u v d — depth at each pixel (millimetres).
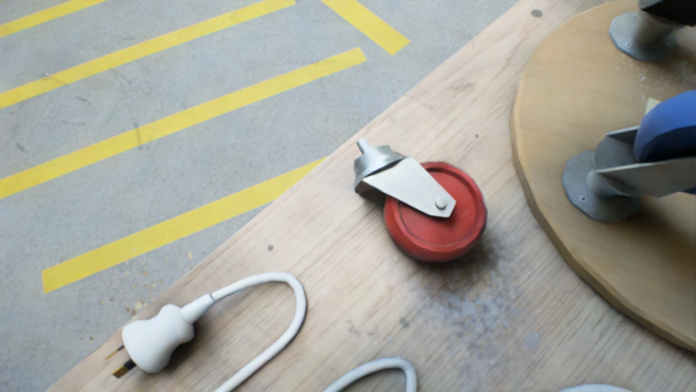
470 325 270
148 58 699
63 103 667
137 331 245
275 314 278
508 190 309
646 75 327
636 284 260
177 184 597
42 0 774
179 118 644
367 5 732
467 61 361
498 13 713
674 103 204
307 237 300
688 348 254
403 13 720
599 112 314
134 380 263
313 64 679
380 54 683
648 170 228
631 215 279
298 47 696
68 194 597
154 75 683
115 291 535
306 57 686
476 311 274
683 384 250
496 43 369
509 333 267
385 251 293
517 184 311
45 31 738
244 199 582
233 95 659
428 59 675
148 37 720
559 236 277
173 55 700
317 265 291
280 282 287
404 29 705
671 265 264
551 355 261
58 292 537
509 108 340
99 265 550
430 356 264
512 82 350
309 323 275
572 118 313
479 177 315
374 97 648
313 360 265
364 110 638
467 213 276
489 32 375
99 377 265
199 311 260
